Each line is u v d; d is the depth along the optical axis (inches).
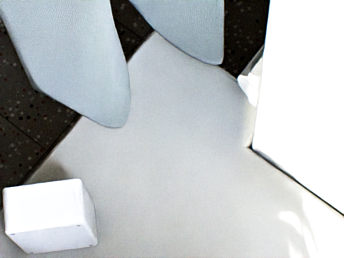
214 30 26.19
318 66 20.26
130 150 29.39
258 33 65.92
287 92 22.92
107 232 28.52
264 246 27.68
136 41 67.02
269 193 28.25
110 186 29.05
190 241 28.05
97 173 29.27
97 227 28.62
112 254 28.24
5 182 64.43
